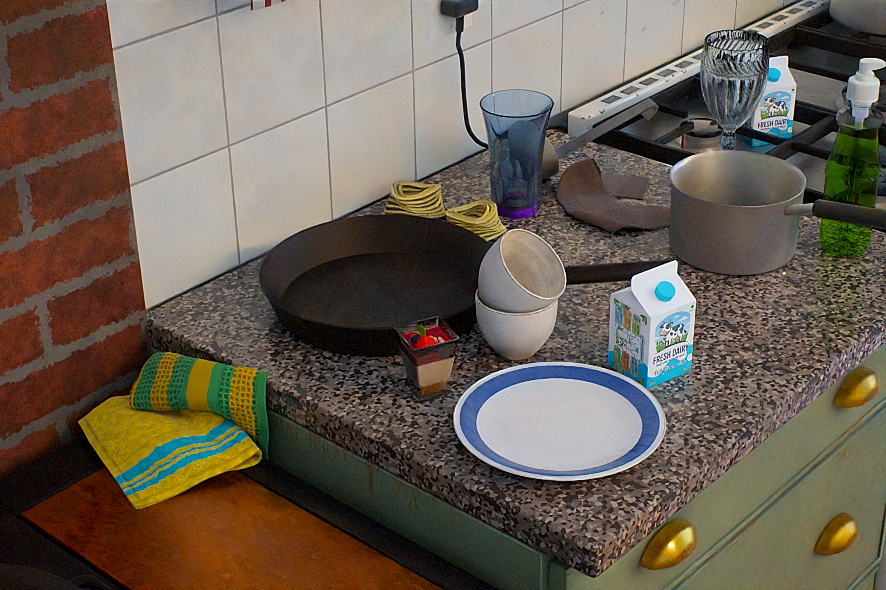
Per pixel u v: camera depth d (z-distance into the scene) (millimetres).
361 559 1411
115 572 1401
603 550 1303
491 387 1486
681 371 1530
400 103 1880
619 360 1533
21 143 1455
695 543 1470
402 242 1763
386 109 1864
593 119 2088
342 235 1755
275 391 1533
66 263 1542
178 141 1628
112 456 1546
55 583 1178
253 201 1742
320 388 1524
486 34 1965
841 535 1786
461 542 1417
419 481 1425
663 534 1456
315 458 1529
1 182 1452
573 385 1497
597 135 2042
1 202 1459
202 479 1508
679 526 1466
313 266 1737
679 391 1507
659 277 1499
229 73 1652
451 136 1977
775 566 1718
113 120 1529
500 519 1364
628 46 2221
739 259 1700
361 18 1780
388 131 1880
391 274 1720
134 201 1608
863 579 1955
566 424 1444
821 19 2468
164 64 1581
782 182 1775
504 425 1445
